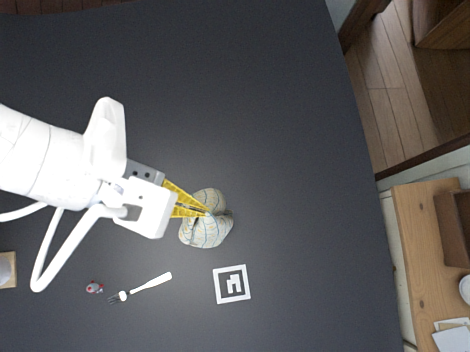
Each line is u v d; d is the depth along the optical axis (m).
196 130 0.952
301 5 1.067
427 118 1.971
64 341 0.811
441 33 1.894
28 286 0.835
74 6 2.013
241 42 1.021
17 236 0.861
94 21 1.015
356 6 1.454
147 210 0.208
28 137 0.226
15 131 0.218
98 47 0.994
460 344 0.865
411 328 0.919
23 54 0.979
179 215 0.384
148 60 0.991
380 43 2.070
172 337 0.832
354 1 1.438
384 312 0.870
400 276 0.975
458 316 0.888
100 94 0.960
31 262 0.849
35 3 2.002
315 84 1.003
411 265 0.913
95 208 0.168
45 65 0.973
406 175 1.276
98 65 0.980
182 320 0.842
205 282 0.865
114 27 1.012
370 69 2.017
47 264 0.851
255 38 1.027
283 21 1.047
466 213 0.913
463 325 0.878
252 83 0.993
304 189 0.932
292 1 1.069
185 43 1.010
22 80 0.959
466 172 0.946
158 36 1.011
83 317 0.828
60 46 0.990
